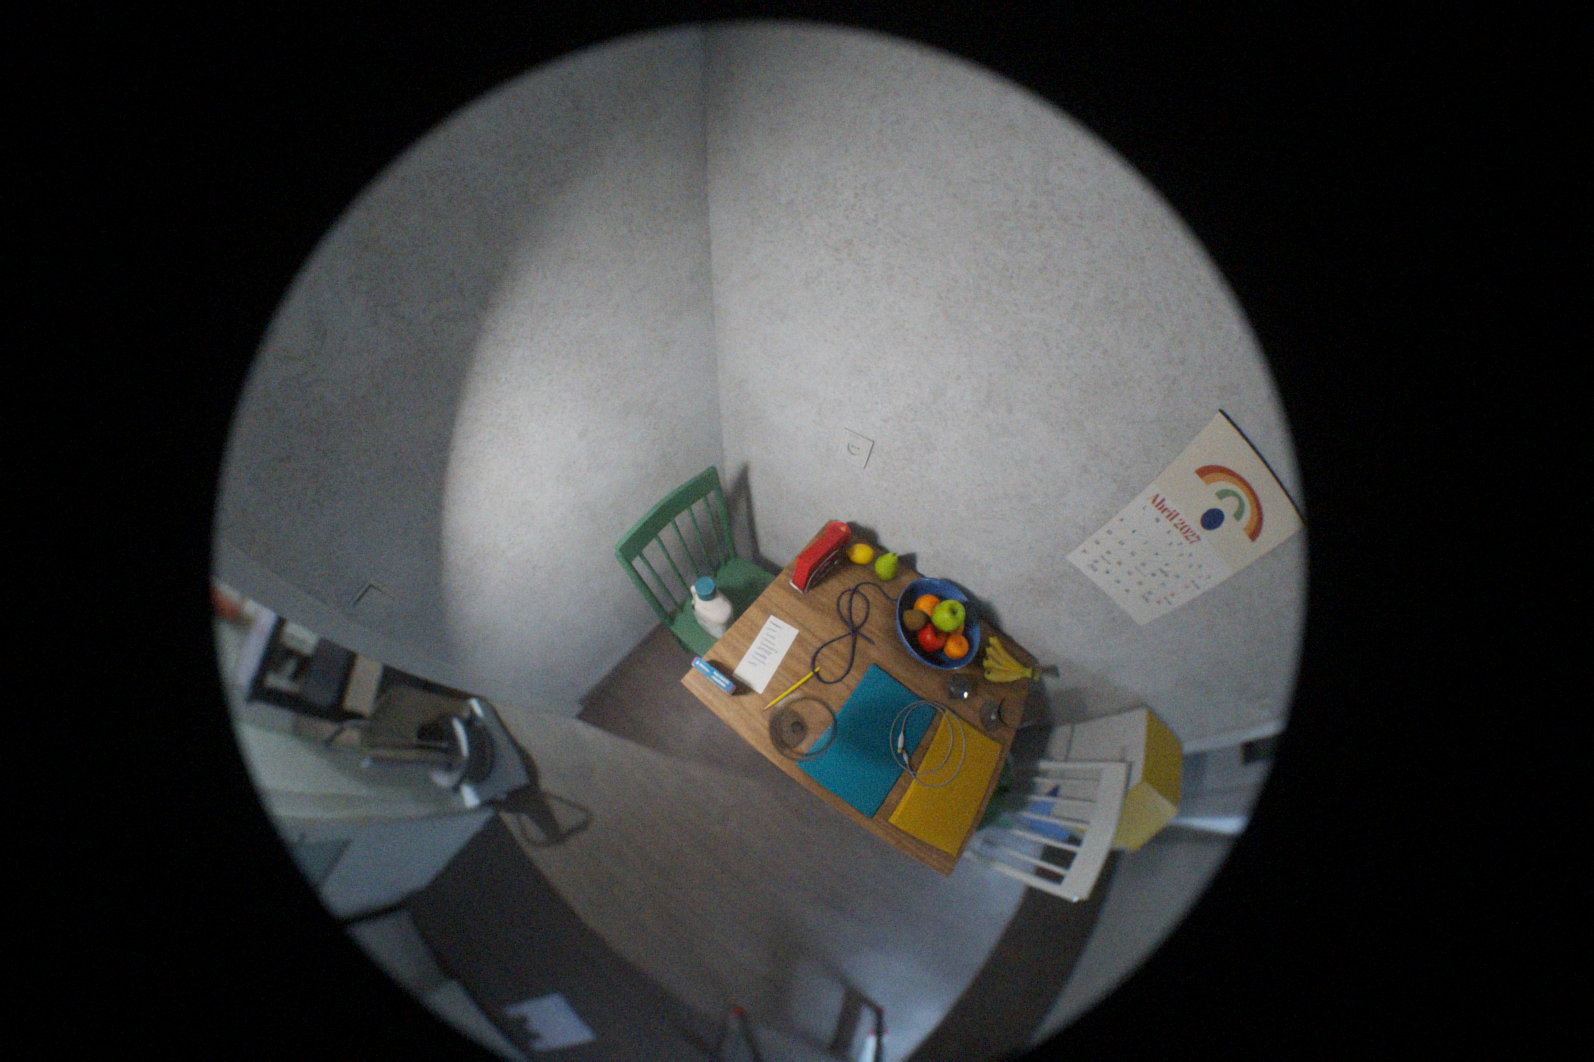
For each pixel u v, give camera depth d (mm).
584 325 431
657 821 979
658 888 811
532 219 217
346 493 216
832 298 454
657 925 710
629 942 643
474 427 379
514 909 618
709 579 786
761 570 1133
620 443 697
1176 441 182
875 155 195
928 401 493
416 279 152
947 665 614
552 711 1024
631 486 818
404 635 403
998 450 454
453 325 245
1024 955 447
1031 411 361
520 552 615
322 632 216
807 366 615
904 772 524
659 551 1114
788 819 1008
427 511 370
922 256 300
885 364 497
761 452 944
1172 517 233
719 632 909
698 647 966
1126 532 323
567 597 834
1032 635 642
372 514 272
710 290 581
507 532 558
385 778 547
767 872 878
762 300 542
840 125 169
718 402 889
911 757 540
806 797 1060
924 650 639
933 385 463
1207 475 152
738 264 494
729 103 174
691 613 1031
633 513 888
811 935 707
